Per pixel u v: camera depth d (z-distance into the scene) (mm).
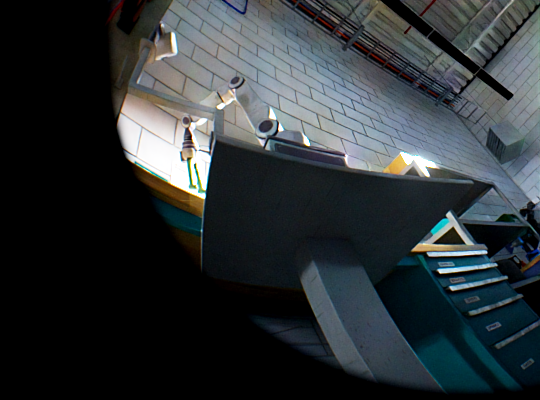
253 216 375
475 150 5417
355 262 470
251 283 440
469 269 1058
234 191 339
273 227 407
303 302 824
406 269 963
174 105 479
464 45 6392
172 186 415
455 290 905
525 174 5263
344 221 487
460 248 1181
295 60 3005
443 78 5453
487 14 6334
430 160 3608
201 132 1242
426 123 4726
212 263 358
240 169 333
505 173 5453
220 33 2115
